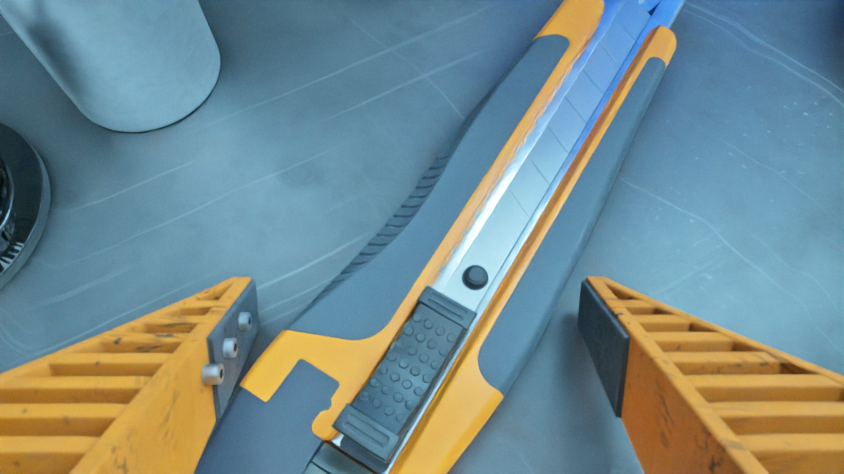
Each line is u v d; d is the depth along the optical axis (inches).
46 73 6.96
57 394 3.58
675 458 3.54
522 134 5.87
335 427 4.48
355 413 4.53
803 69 6.90
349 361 4.98
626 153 6.47
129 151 6.53
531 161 6.03
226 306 4.76
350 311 5.16
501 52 7.03
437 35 7.14
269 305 5.81
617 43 6.62
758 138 6.53
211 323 4.43
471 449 5.27
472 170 5.71
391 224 5.61
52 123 6.68
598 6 6.51
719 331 4.31
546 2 7.34
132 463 3.17
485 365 4.96
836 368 5.53
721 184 6.31
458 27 7.19
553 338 5.66
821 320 5.71
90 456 2.91
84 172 6.42
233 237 6.11
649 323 4.49
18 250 5.91
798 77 6.85
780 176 6.34
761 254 5.99
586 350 5.61
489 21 7.22
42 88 6.87
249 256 6.02
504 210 5.81
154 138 6.59
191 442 4.00
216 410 4.45
